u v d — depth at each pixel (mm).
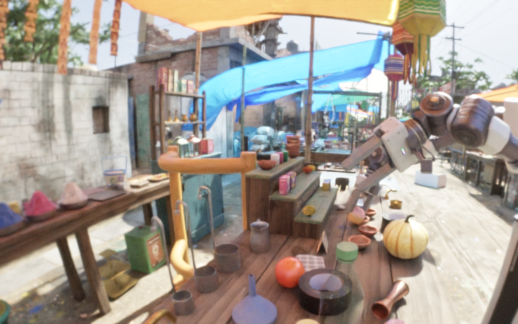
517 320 881
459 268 2233
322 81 5060
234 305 560
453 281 2027
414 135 486
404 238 755
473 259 2391
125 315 1398
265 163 968
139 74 5924
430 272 728
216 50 5415
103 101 2590
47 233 965
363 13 1933
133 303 1528
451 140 976
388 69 1942
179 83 2381
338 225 1079
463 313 1620
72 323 1193
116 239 2410
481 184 5599
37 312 1165
